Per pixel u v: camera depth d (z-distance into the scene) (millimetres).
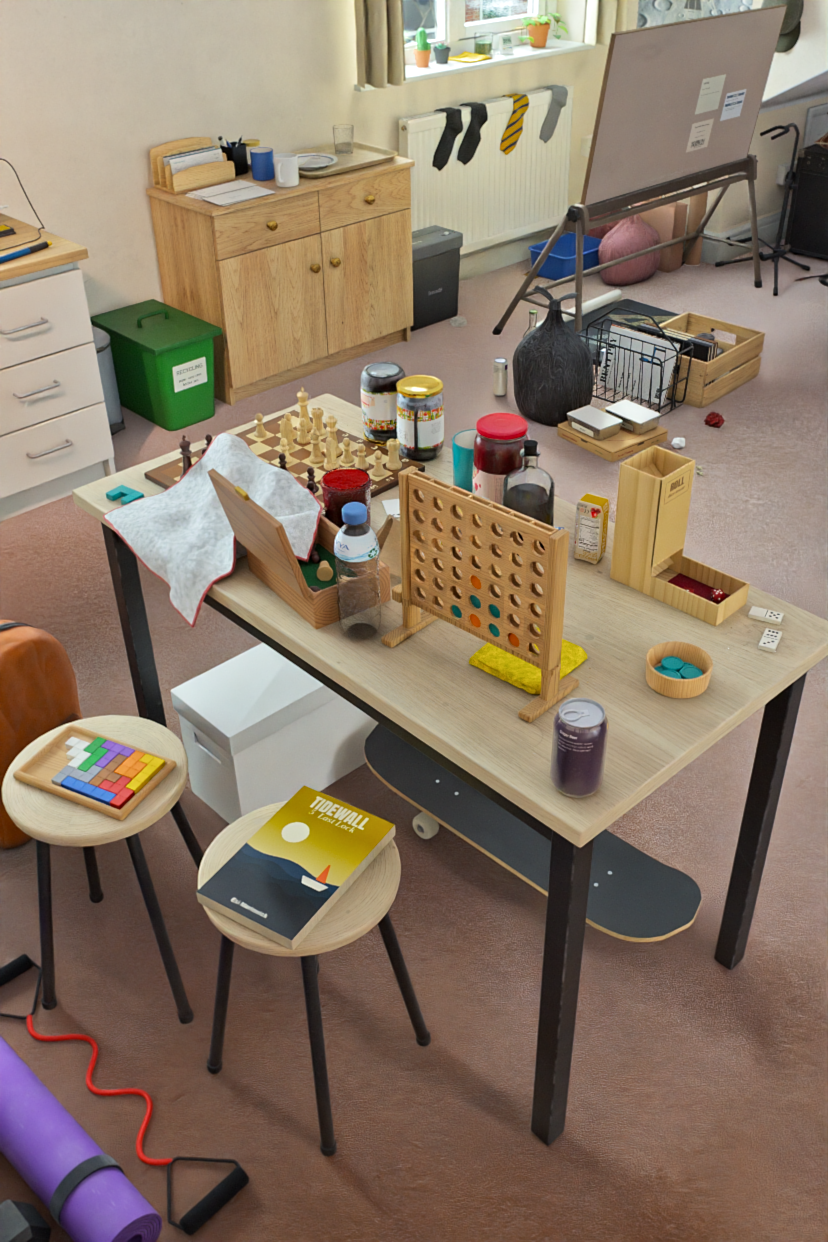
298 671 2436
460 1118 1902
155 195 3970
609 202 4324
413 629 1718
